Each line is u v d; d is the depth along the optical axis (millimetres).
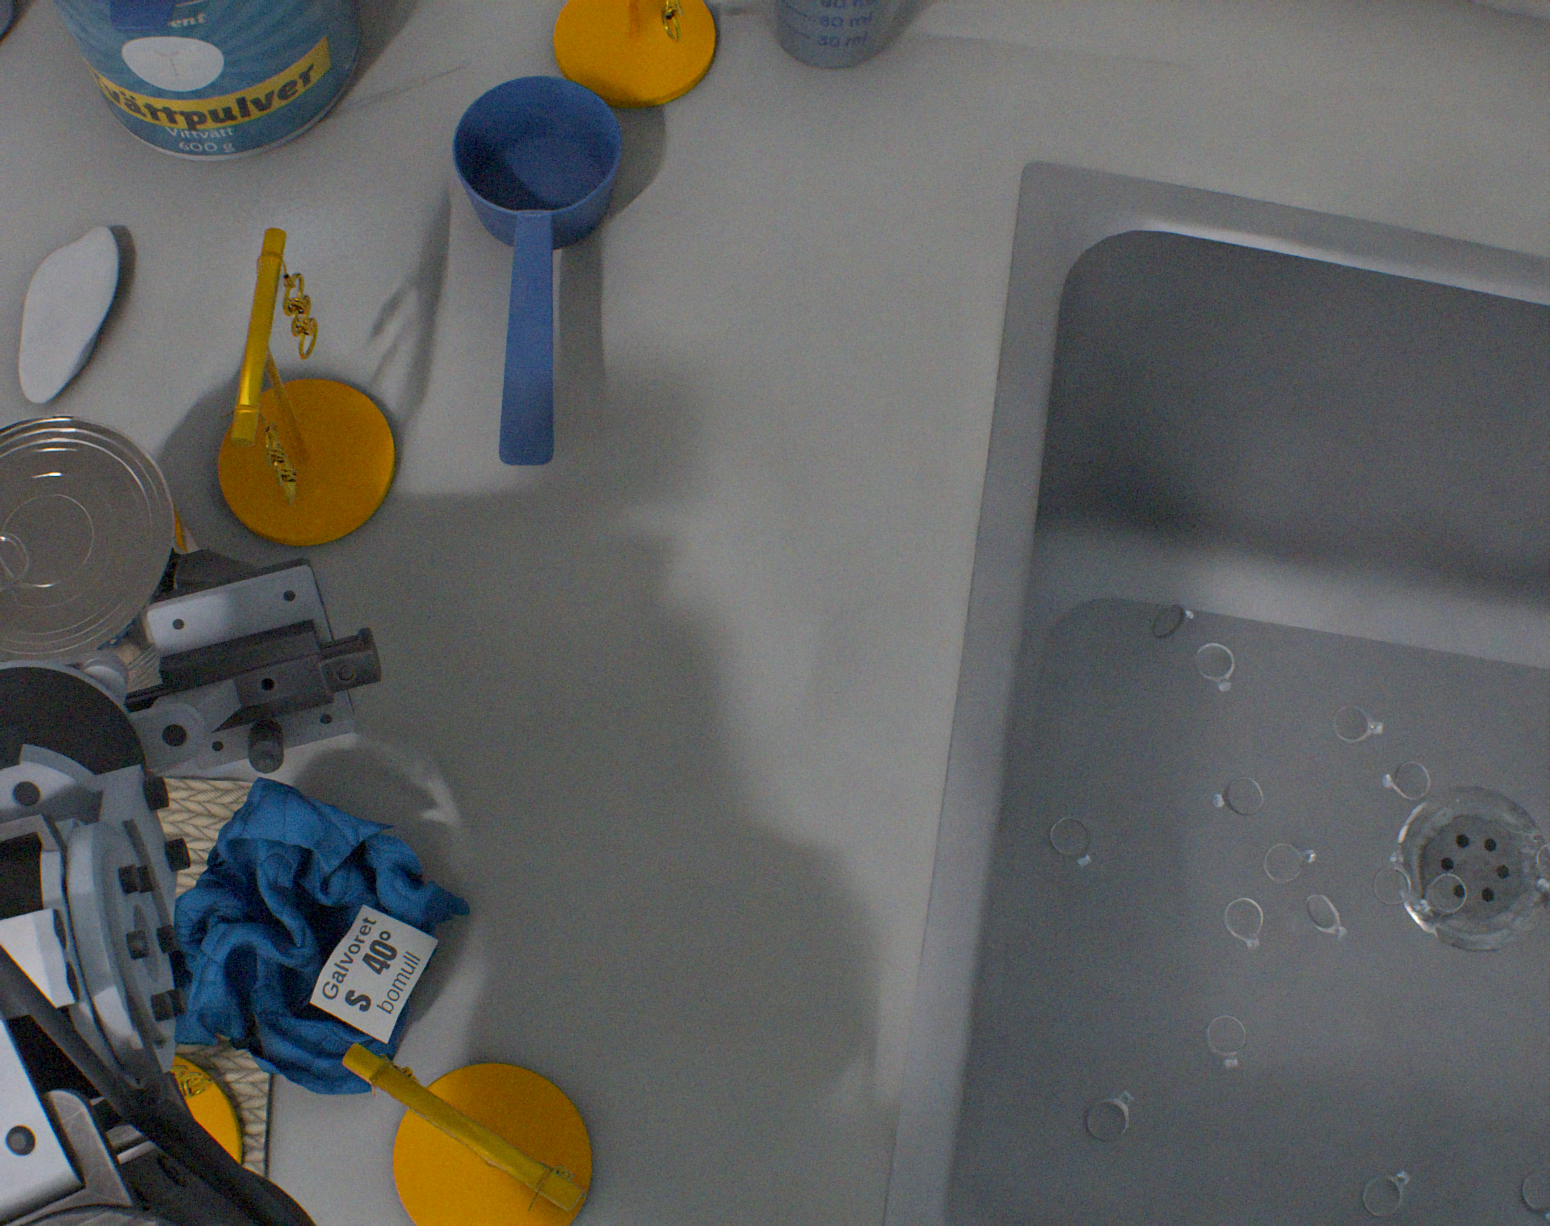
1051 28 768
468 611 676
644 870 649
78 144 733
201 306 711
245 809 614
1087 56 765
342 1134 615
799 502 695
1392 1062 897
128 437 573
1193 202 742
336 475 684
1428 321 766
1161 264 763
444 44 754
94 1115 361
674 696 669
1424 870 928
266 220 724
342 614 673
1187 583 969
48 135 734
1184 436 882
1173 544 967
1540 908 923
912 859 654
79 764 443
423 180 732
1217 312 787
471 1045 627
